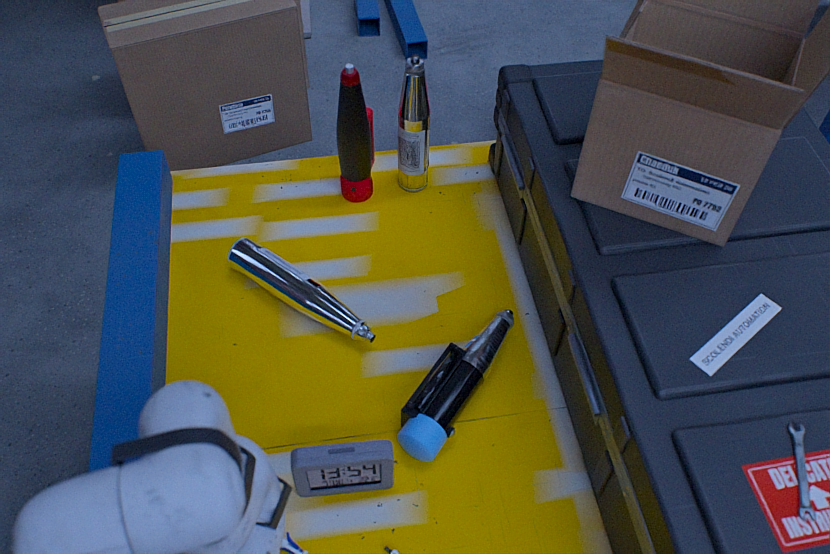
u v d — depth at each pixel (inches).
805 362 36.35
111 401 41.07
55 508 22.78
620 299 38.59
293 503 40.88
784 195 43.11
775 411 35.25
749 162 36.19
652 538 33.63
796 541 31.08
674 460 33.66
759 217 42.03
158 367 43.79
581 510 40.97
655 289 38.84
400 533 40.01
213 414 25.99
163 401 26.22
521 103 48.26
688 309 38.11
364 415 44.15
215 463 23.89
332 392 45.03
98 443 39.58
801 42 38.82
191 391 26.65
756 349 36.74
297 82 86.72
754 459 33.26
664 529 32.20
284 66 84.42
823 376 36.22
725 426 34.21
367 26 108.59
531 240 47.83
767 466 33.05
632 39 42.80
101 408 40.81
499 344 45.38
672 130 36.75
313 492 40.60
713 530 31.41
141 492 23.08
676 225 40.86
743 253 41.05
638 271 40.14
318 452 38.42
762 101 32.43
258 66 83.07
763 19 39.04
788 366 36.19
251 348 46.77
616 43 32.61
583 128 46.22
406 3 107.30
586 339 39.45
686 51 41.91
